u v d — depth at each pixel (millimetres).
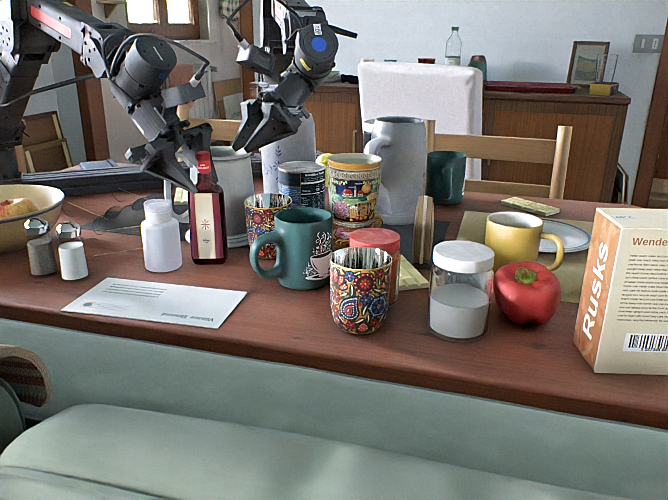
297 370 572
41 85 3406
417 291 851
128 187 1343
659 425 601
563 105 2358
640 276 612
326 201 1282
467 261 678
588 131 2363
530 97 2377
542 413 518
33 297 818
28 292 833
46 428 361
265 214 915
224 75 5574
